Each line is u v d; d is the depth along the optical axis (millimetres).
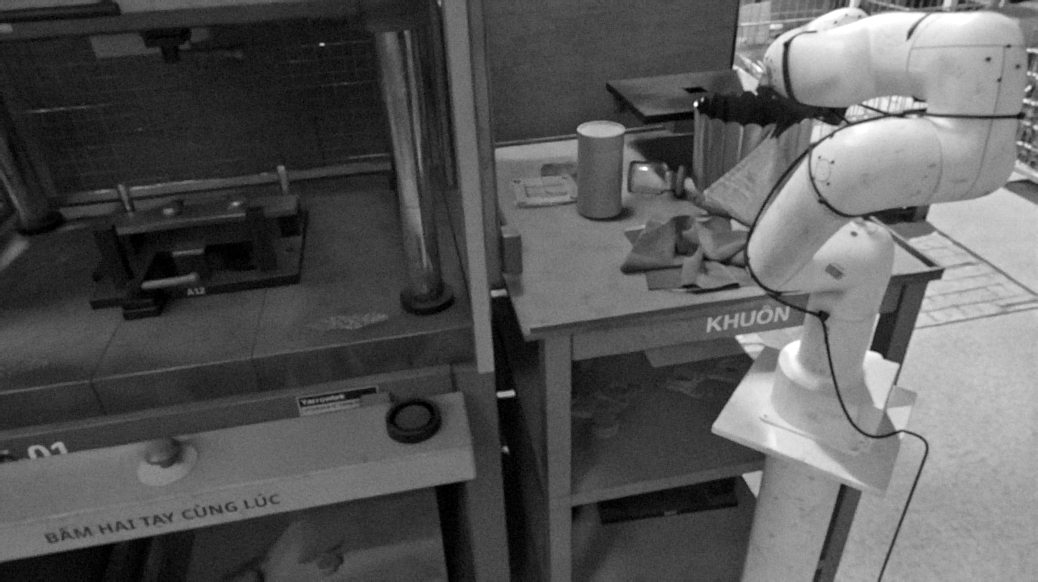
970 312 2442
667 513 1493
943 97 619
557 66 1522
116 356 940
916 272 1030
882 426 933
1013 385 2112
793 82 779
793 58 765
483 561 1207
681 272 1066
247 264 1260
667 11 1508
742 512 1500
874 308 836
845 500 1307
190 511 830
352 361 963
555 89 1548
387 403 938
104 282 1074
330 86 1451
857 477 860
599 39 1510
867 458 886
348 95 1467
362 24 784
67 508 803
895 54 666
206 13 779
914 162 607
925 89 639
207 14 780
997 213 3070
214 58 1380
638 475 1177
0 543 798
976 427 1968
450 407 926
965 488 1786
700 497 1516
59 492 824
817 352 882
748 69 4079
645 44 1536
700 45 1561
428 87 1385
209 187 1402
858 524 1704
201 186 1397
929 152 608
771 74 824
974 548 1635
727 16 1539
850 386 889
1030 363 2196
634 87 1441
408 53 825
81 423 918
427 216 938
